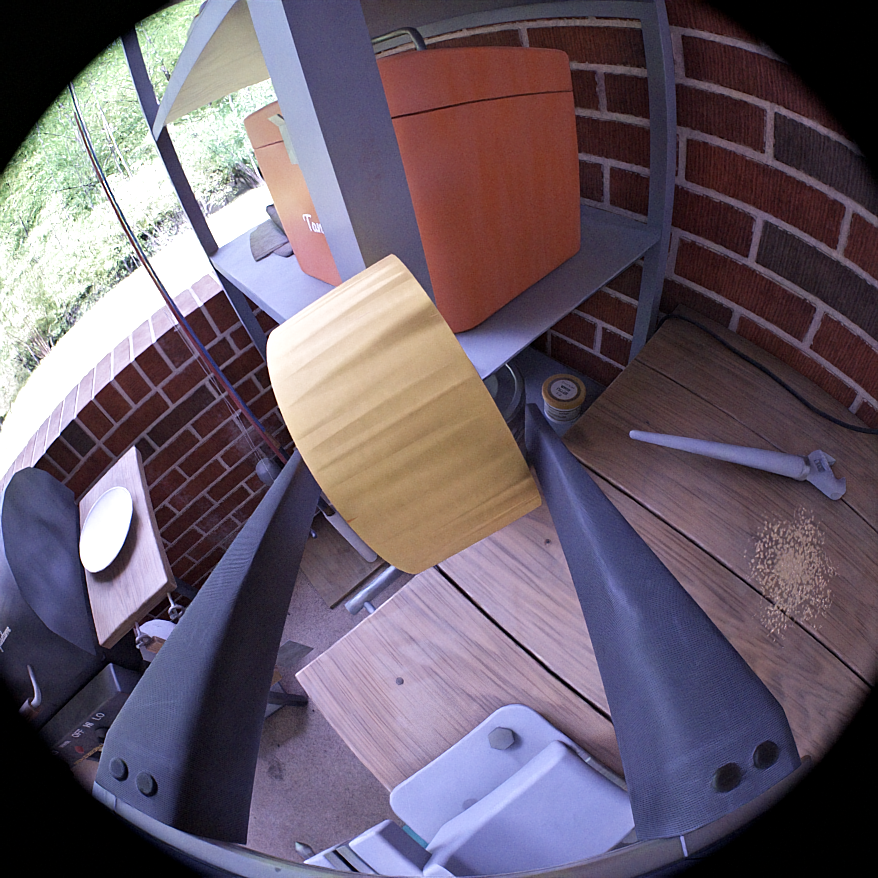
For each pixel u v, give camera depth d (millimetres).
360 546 1133
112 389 679
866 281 200
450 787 186
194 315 755
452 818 168
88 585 441
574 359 726
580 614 264
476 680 248
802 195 218
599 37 255
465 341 321
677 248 413
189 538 1032
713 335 400
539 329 315
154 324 773
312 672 267
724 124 239
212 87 343
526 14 276
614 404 378
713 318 430
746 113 206
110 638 384
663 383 382
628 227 417
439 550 122
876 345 224
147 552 470
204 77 262
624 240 395
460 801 177
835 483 244
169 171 507
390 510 105
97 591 433
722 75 190
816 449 285
